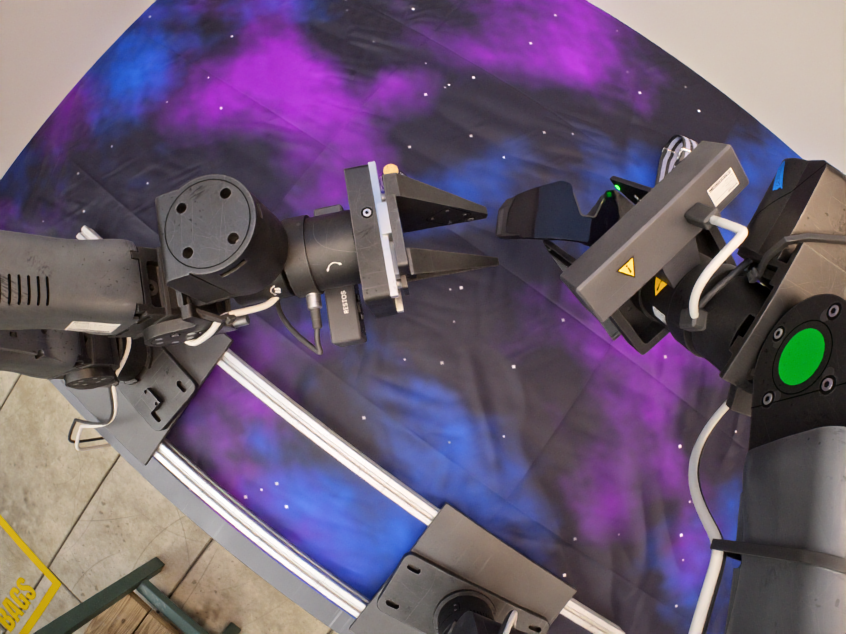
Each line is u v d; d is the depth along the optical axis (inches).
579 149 22.70
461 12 23.93
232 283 10.53
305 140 22.65
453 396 20.88
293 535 19.91
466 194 22.27
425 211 13.76
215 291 11.06
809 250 6.89
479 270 21.72
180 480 20.19
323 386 20.90
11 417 51.00
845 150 20.23
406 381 20.96
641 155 22.71
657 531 19.98
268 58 23.42
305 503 20.13
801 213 7.26
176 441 20.46
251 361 21.04
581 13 24.07
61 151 22.67
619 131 22.89
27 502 49.41
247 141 22.65
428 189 13.23
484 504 20.18
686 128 23.02
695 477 8.27
